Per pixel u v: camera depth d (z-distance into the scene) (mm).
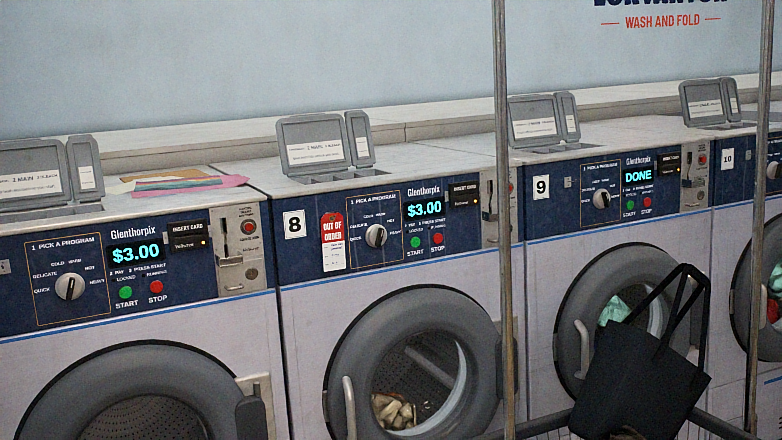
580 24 3819
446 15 3492
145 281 1573
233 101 3141
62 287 1491
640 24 3981
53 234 1482
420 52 3467
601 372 1679
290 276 1709
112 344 1566
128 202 1668
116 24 2901
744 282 2308
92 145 1701
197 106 3082
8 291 1465
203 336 1646
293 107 3254
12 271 1462
